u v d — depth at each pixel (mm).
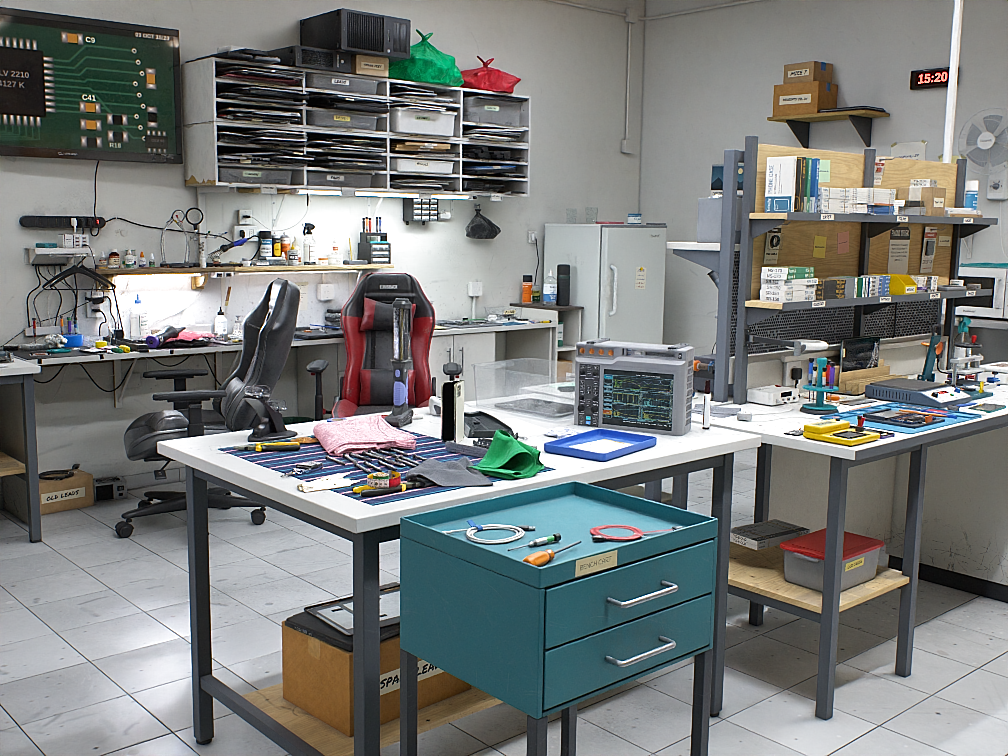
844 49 6332
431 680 2591
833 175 3700
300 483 2263
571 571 1730
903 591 3211
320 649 2483
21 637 3449
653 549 1864
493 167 6216
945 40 5872
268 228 5525
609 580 1792
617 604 1775
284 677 2611
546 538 1905
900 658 3237
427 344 5469
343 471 2371
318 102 5514
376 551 2105
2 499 4955
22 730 2829
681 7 7207
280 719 2514
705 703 2024
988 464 3889
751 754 2751
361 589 2100
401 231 6289
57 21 4814
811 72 6256
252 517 4739
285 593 3889
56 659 3281
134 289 5260
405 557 1958
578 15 7028
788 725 2913
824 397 3618
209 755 2707
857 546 3104
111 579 4014
